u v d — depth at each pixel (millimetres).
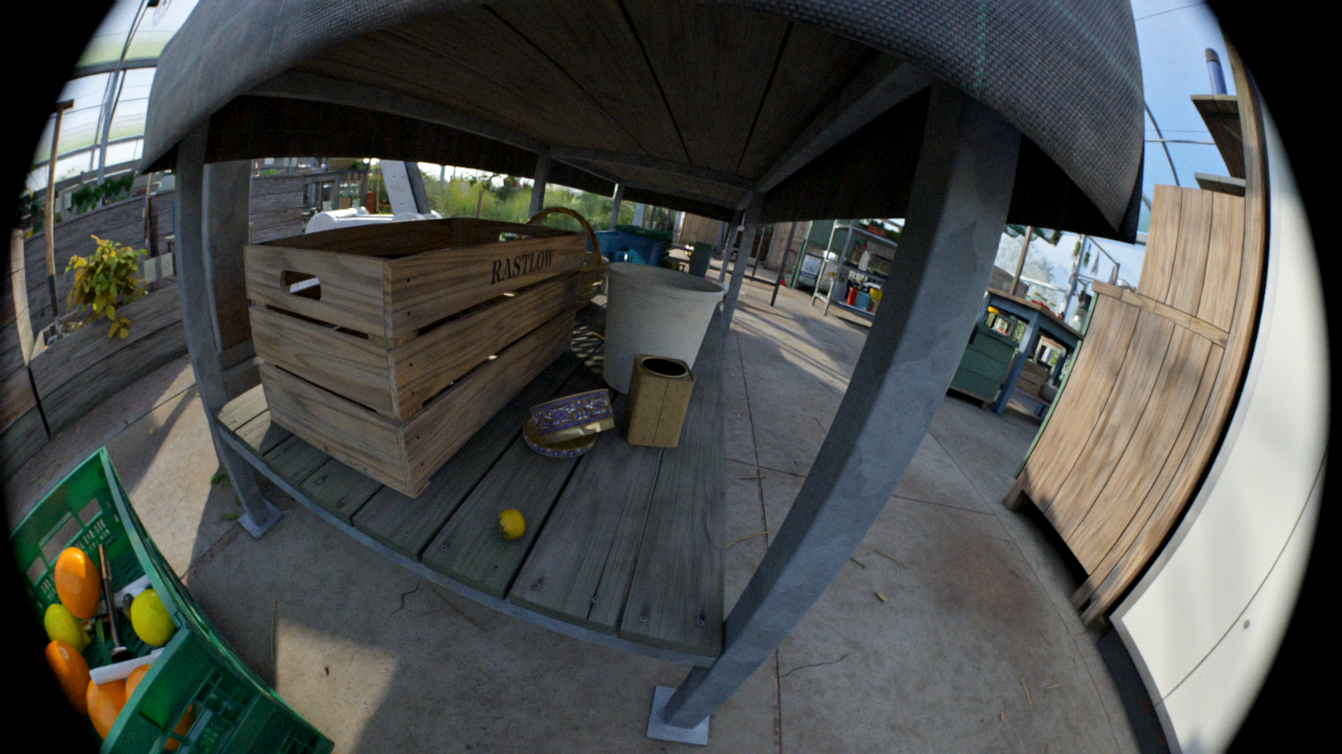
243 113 229
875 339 183
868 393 179
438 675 361
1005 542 829
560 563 324
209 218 276
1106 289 645
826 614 587
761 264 9016
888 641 532
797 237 7447
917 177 151
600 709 386
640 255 1650
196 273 235
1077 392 771
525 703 368
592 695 403
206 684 80
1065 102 51
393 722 276
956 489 1078
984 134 107
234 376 403
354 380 288
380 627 385
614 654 469
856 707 414
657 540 378
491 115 743
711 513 432
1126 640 307
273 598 327
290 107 312
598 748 335
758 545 731
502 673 397
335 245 397
